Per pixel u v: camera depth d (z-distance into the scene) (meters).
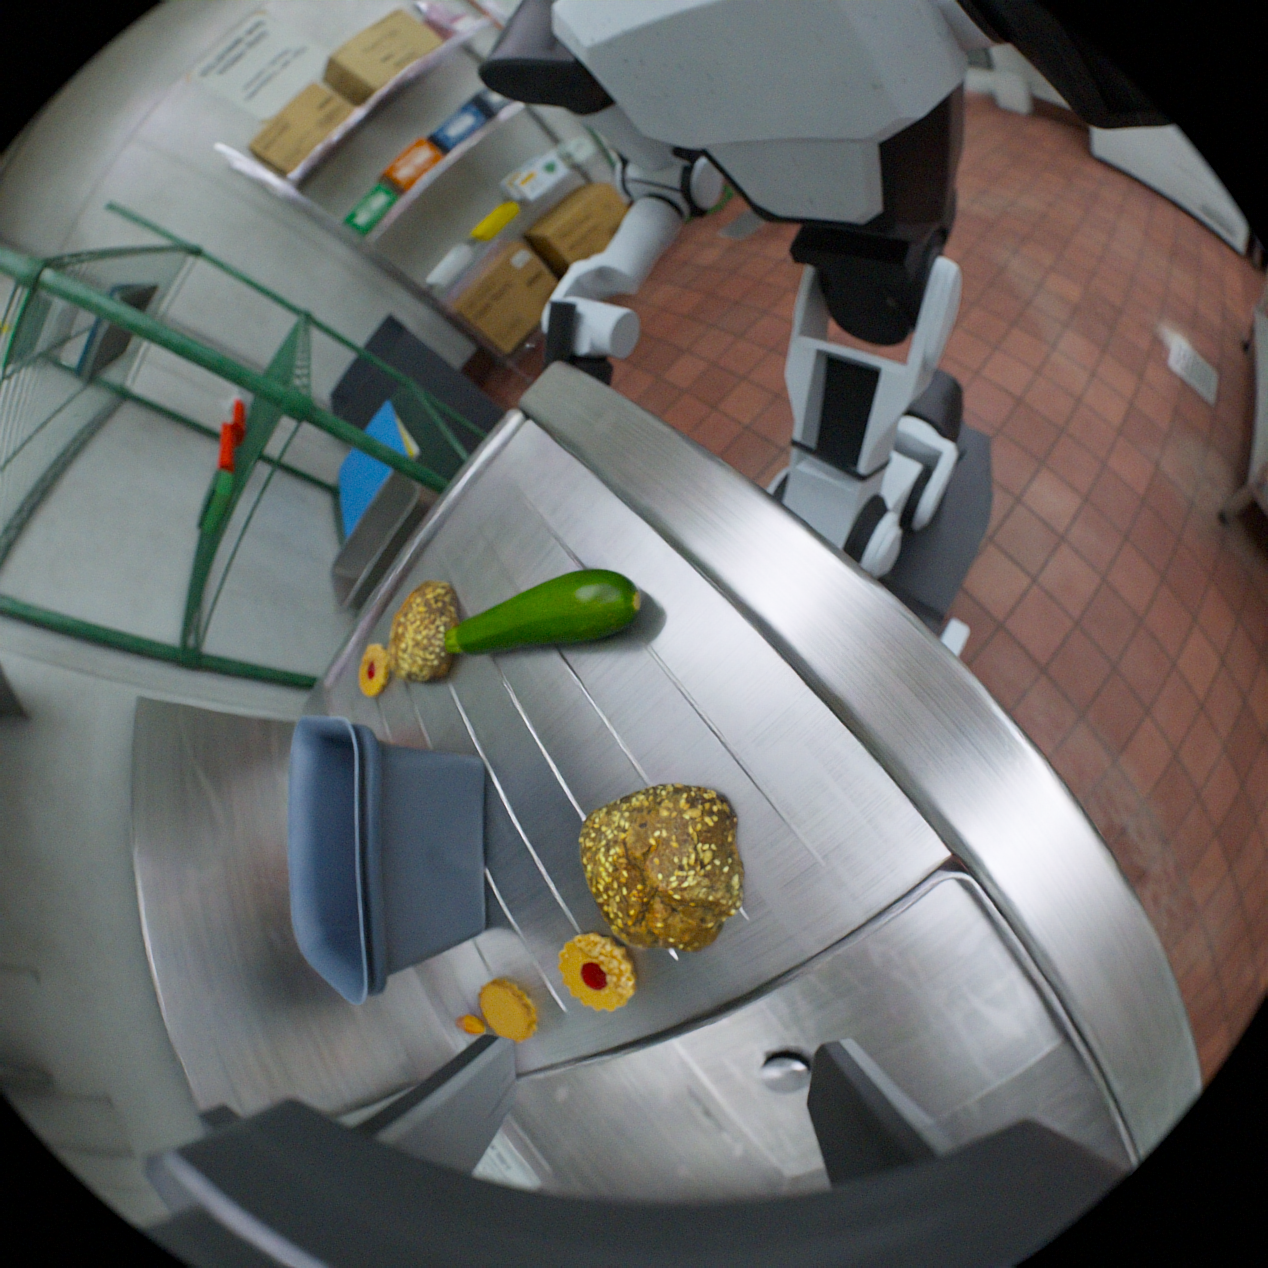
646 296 1.728
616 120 0.276
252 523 0.869
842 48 0.070
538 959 0.298
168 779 0.362
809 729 0.245
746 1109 0.365
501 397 2.102
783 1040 0.386
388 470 0.970
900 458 0.720
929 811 0.187
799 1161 0.285
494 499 0.456
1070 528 0.716
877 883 0.198
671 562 0.323
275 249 1.186
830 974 0.391
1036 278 0.765
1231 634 0.338
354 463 1.130
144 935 0.217
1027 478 0.800
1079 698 0.647
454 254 1.546
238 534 0.803
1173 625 0.490
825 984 0.389
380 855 0.248
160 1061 0.135
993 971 0.282
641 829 0.249
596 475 0.380
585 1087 0.332
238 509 0.855
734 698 0.275
